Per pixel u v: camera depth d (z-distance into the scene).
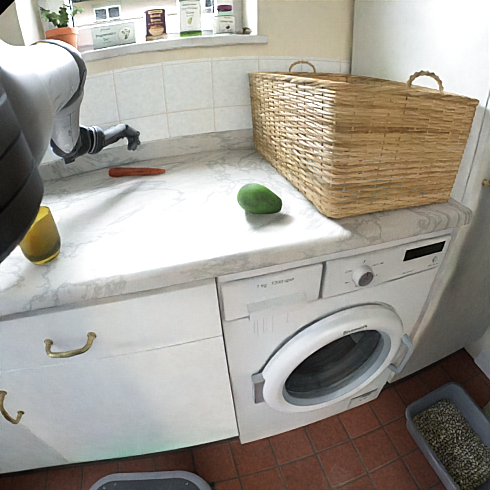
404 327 0.850
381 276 0.665
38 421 0.610
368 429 1.038
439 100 0.460
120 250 0.490
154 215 0.591
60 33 0.652
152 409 0.691
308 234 0.519
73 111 0.393
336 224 0.547
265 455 0.979
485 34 0.449
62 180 0.821
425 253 0.673
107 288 0.434
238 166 0.819
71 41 0.690
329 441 1.013
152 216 0.588
